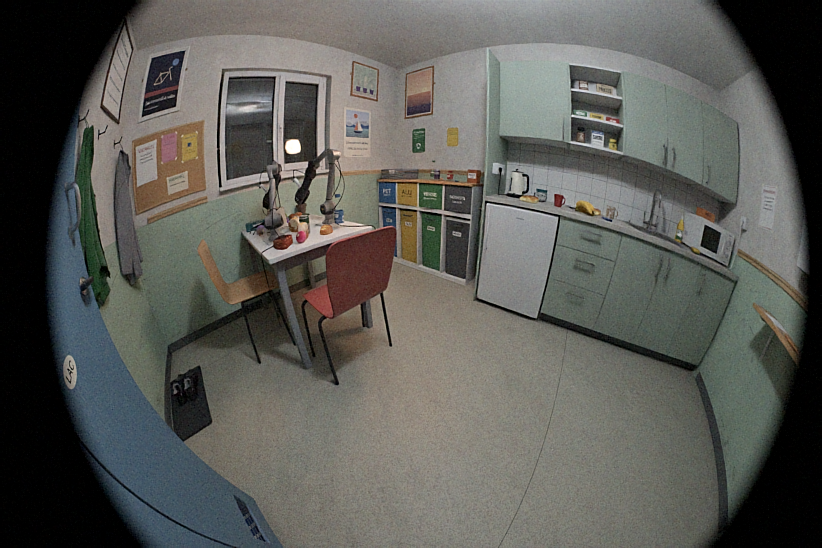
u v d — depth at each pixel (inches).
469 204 79.78
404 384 47.77
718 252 24.60
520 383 47.08
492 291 75.15
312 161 51.91
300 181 73.12
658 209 46.94
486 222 69.08
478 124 80.57
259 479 21.42
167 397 23.47
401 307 76.57
